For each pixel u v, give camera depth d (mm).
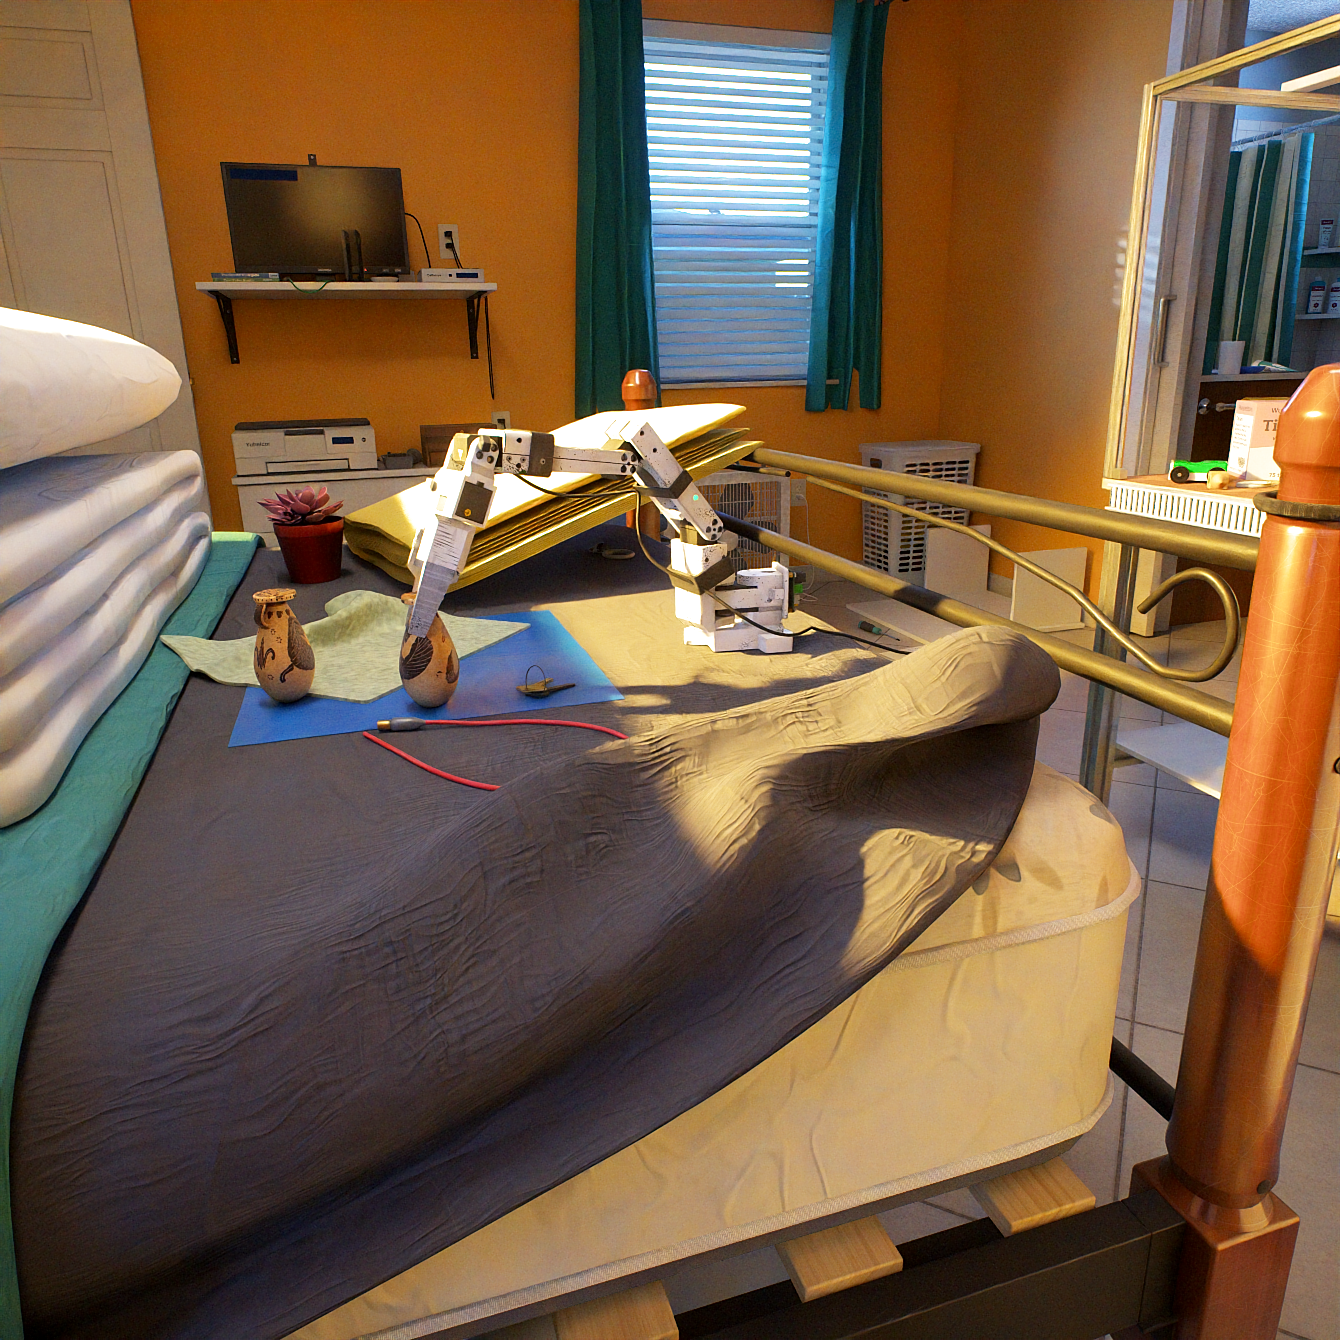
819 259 3833
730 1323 612
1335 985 1489
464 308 3551
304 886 553
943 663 637
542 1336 824
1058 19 3328
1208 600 3498
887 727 619
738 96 3670
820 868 539
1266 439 1618
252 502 3114
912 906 517
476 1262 538
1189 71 1459
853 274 3836
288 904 533
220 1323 458
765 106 3725
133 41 2947
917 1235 1080
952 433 4178
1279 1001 603
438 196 3427
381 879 540
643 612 1148
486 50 3350
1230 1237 648
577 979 491
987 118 3737
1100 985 636
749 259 3847
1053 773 690
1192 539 631
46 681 657
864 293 3977
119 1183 434
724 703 835
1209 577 629
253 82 3172
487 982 491
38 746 620
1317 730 552
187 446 3285
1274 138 5151
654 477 891
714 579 941
